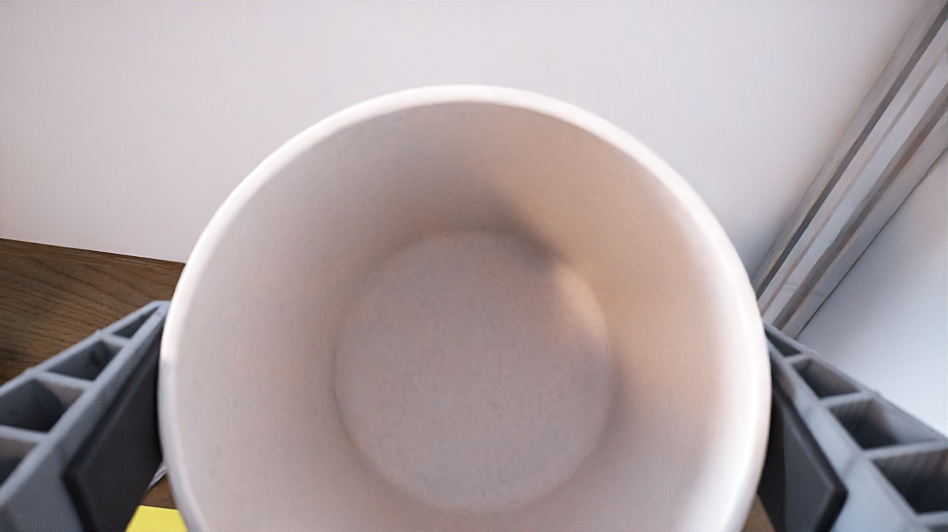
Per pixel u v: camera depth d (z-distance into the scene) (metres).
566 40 0.297
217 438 0.093
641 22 0.287
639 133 0.330
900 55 0.280
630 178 0.093
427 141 0.103
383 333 0.167
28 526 0.062
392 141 0.099
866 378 0.320
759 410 0.081
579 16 0.288
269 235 0.100
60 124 0.362
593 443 0.159
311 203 0.104
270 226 0.098
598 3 0.283
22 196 0.409
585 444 0.160
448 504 0.158
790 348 0.092
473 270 0.169
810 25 0.281
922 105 0.271
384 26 0.300
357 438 0.161
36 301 0.410
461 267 0.169
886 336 0.310
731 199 0.356
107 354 0.086
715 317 0.092
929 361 0.279
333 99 0.333
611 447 0.144
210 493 0.086
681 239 0.093
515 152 0.106
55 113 0.357
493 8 0.289
